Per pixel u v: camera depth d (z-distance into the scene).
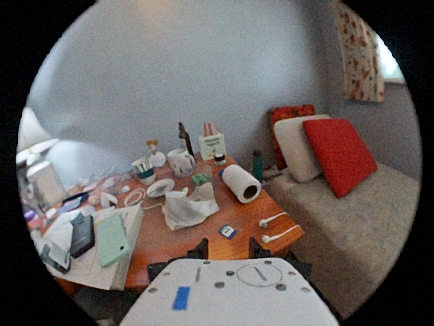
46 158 0.444
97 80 0.449
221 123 0.779
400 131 0.353
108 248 0.150
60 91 0.358
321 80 0.837
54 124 0.411
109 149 0.631
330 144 0.514
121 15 0.313
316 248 0.386
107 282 0.097
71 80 0.370
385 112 0.439
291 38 0.625
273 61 0.685
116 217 0.230
